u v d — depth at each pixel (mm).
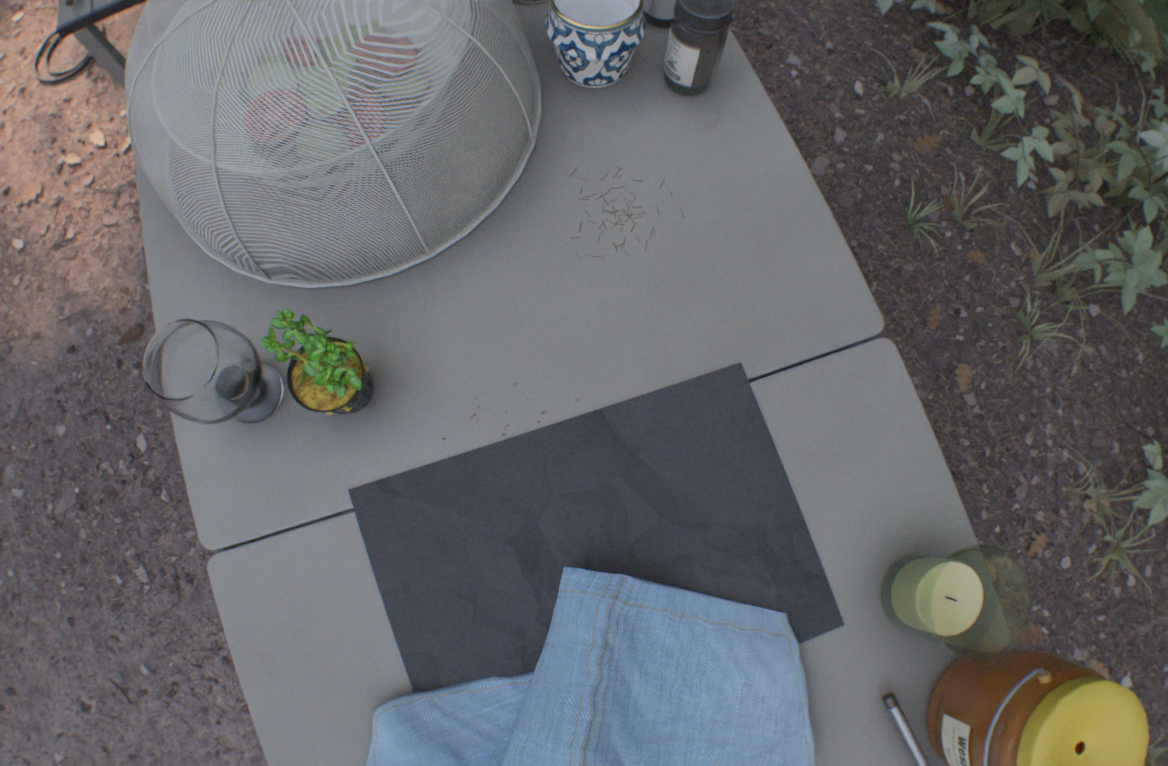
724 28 465
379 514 463
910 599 412
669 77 531
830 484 471
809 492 470
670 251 512
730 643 432
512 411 482
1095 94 1523
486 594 451
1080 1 1446
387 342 493
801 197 524
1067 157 1468
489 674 438
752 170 530
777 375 490
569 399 484
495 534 461
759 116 542
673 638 431
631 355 492
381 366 489
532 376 488
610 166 529
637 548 459
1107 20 1366
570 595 424
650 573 455
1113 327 1364
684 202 522
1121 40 1361
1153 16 1322
